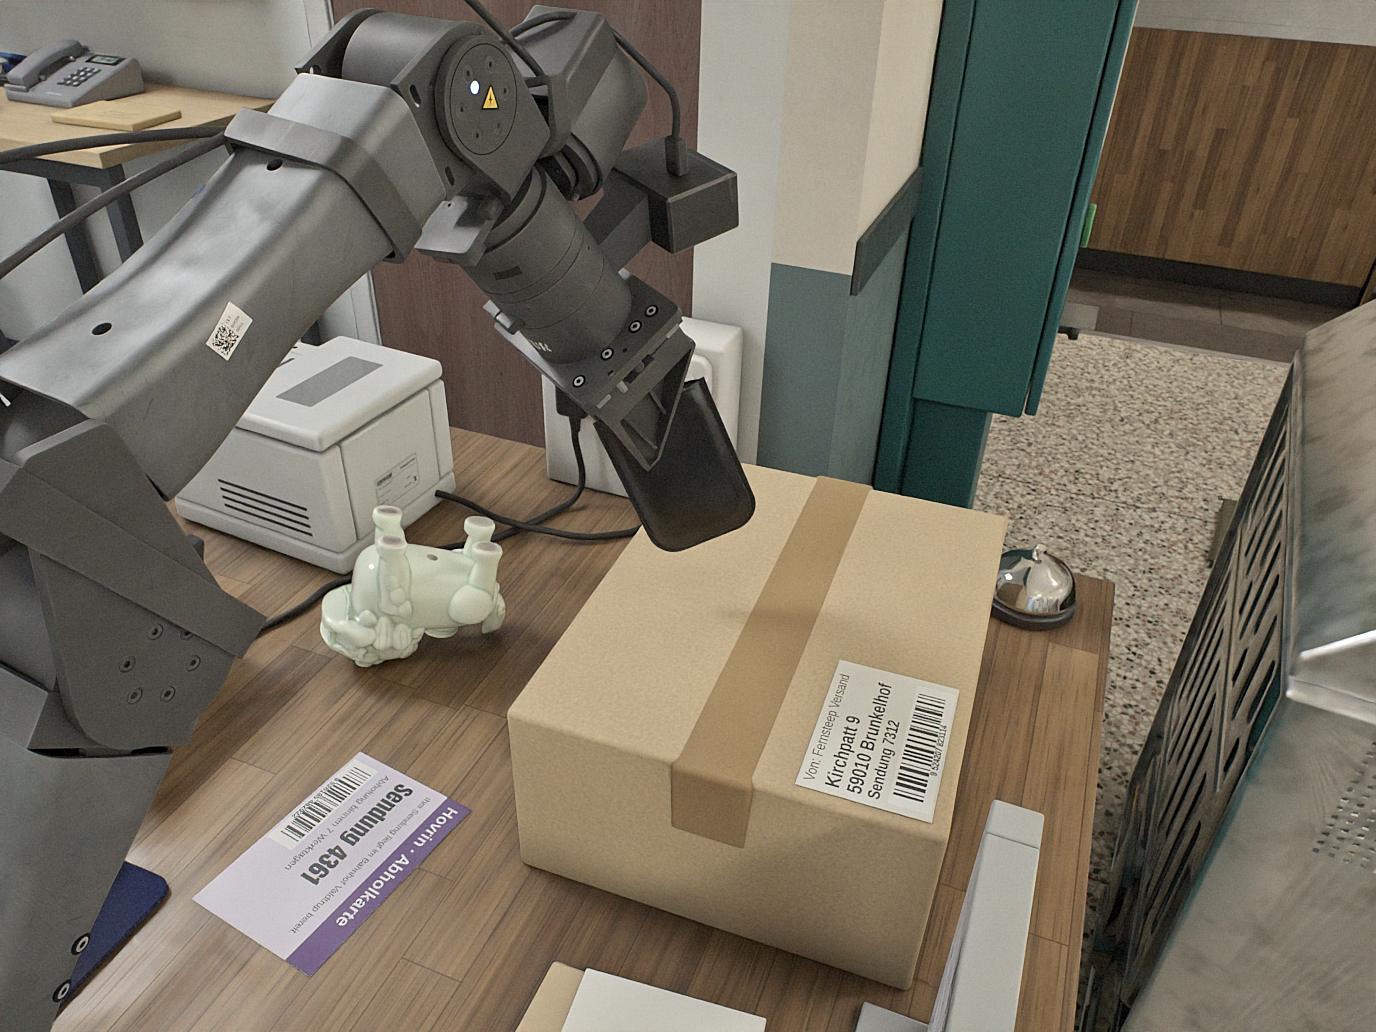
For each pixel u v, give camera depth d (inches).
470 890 26.42
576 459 40.54
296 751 30.18
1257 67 140.05
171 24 90.79
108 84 87.51
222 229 14.64
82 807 14.14
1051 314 44.73
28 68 86.39
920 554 29.68
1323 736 31.82
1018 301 44.89
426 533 39.54
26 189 108.19
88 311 13.96
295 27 86.30
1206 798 41.59
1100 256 160.45
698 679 25.10
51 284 114.39
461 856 27.28
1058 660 34.37
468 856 27.28
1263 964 37.22
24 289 116.54
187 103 88.08
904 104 37.77
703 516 26.56
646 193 21.18
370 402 35.74
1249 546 51.81
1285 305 151.81
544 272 19.90
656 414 24.69
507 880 26.70
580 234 20.38
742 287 37.82
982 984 16.07
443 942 25.18
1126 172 152.63
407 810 28.46
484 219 18.84
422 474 39.38
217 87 92.40
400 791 29.01
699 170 21.49
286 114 15.75
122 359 13.13
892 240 40.41
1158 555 97.97
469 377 99.51
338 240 15.15
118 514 13.02
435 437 39.60
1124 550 98.51
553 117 18.45
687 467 25.85
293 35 86.76
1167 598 92.45
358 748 30.34
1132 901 56.05
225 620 15.00
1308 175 144.24
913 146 41.50
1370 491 36.56
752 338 38.74
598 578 37.46
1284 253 150.30
